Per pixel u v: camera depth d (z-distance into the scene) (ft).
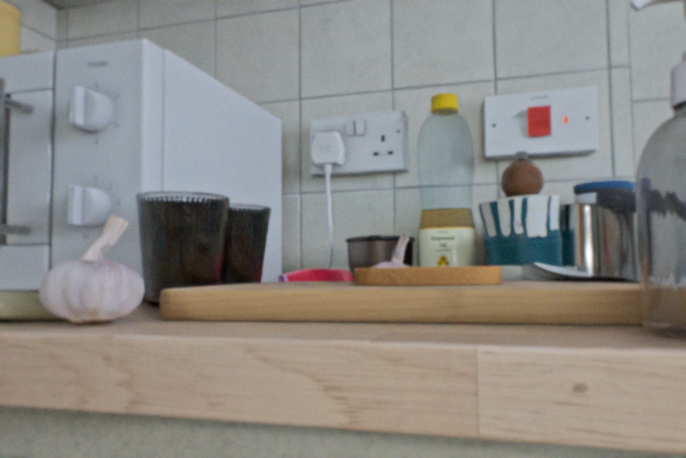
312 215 3.054
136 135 1.838
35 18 3.445
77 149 1.899
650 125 2.621
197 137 2.123
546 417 0.785
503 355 0.806
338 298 1.162
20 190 1.954
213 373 0.930
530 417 0.791
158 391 0.956
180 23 3.363
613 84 2.676
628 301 1.046
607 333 0.932
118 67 1.873
